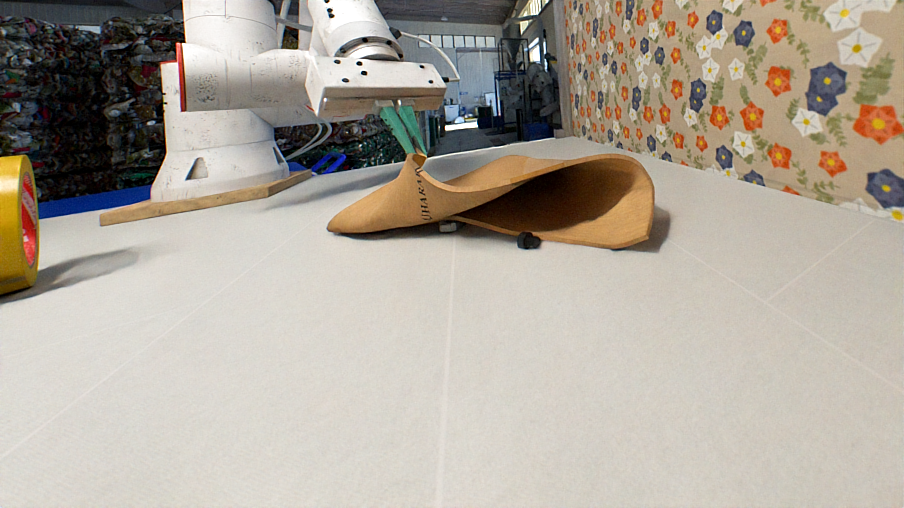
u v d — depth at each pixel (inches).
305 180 24.07
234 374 5.80
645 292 7.13
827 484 3.51
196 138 18.64
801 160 12.01
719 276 7.49
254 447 4.45
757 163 13.83
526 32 810.90
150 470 4.27
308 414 4.88
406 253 10.15
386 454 4.21
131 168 64.16
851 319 5.83
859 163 10.24
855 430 4.02
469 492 3.72
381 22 16.51
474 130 493.61
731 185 14.12
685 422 4.29
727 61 15.01
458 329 6.47
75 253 12.74
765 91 13.24
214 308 7.99
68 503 3.96
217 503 3.83
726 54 15.04
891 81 9.34
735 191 13.29
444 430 4.46
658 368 5.16
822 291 6.66
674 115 19.06
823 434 4.00
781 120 12.66
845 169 10.63
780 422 4.19
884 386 4.54
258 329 7.02
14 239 9.13
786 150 12.54
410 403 4.92
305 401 5.11
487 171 16.93
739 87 14.47
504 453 4.10
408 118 14.24
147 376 5.93
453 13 942.05
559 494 3.63
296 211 15.98
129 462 4.40
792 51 12.06
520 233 9.79
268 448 4.42
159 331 7.25
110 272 10.66
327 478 3.99
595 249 9.33
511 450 4.13
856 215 10.07
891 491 3.40
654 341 5.72
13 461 4.55
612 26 25.90
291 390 5.35
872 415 4.17
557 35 36.62
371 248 10.76
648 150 22.02
